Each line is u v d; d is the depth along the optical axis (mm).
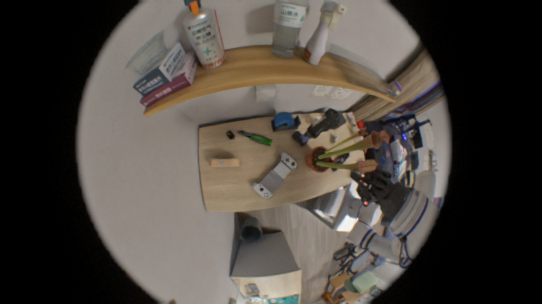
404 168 579
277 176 562
